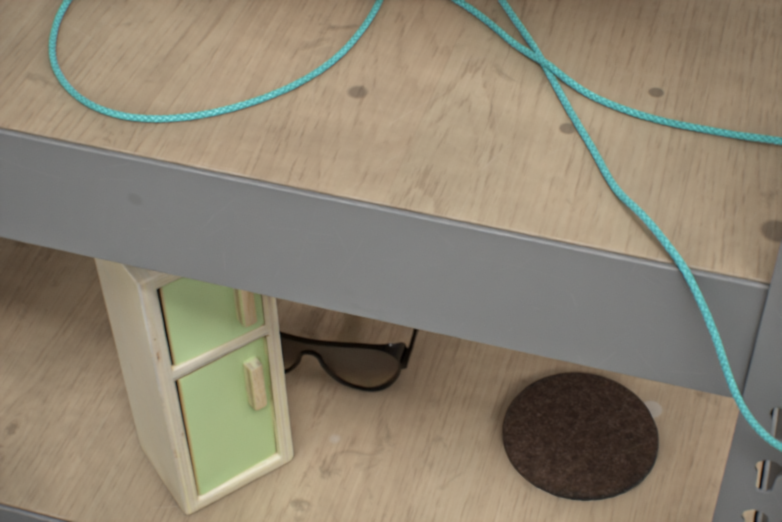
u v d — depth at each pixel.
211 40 0.698
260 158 0.637
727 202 0.616
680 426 0.934
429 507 0.891
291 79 0.677
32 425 0.938
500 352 0.980
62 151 0.646
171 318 0.771
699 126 0.646
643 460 0.908
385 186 0.624
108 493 0.900
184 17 0.712
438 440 0.927
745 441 0.643
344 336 0.991
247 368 0.828
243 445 0.881
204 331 0.793
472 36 0.699
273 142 0.645
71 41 0.698
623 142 0.644
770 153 0.638
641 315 0.611
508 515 0.887
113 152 0.639
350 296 0.657
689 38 0.697
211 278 0.677
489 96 0.667
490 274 0.620
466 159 0.636
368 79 0.676
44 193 0.670
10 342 0.989
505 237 0.602
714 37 0.698
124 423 0.939
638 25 0.705
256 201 0.632
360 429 0.934
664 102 0.663
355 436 0.930
